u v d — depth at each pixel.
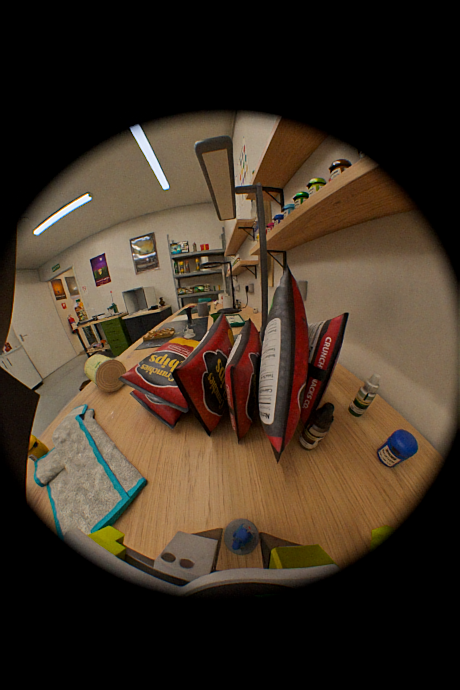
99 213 1.101
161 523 0.077
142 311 2.024
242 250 1.064
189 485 0.112
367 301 0.187
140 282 2.115
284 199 0.326
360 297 0.201
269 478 0.113
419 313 0.098
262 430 0.168
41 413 0.954
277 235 0.279
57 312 2.093
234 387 0.112
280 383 0.090
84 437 0.133
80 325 1.906
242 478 0.117
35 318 1.543
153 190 1.059
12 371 0.970
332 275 0.261
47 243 1.049
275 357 0.100
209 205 1.593
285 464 0.123
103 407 0.216
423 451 0.068
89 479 0.093
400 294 0.121
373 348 0.190
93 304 2.158
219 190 0.193
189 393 0.123
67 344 2.382
